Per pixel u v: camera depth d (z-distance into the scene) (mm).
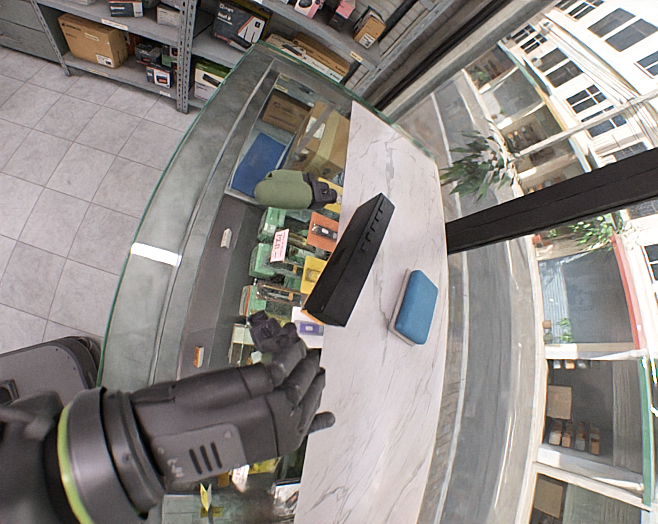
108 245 789
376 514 205
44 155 639
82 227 729
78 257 701
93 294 714
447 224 608
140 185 914
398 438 254
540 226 370
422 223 383
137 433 57
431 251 380
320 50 936
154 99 1005
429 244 381
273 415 89
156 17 634
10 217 528
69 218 697
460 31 666
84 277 704
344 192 296
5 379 323
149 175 945
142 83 871
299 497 169
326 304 187
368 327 267
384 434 244
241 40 799
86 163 766
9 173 532
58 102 682
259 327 183
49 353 430
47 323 569
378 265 299
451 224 595
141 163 929
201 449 69
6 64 497
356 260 212
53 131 668
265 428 86
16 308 499
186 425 71
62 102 695
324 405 214
